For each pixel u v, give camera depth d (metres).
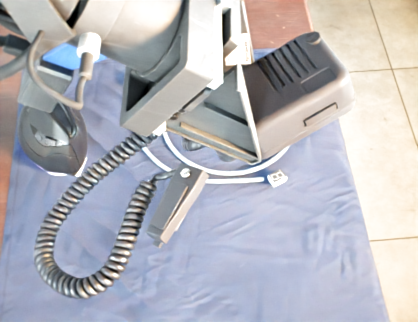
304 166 0.705
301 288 0.623
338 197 0.682
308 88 0.400
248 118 0.355
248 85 0.420
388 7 2.135
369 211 1.682
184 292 0.620
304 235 0.656
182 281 0.626
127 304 0.612
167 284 0.624
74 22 0.315
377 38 2.051
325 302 0.614
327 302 0.614
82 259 0.639
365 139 1.818
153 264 0.637
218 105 0.364
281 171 0.686
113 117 0.744
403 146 1.805
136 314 0.607
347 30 2.072
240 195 0.683
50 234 0.451
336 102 0.406
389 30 2.072
